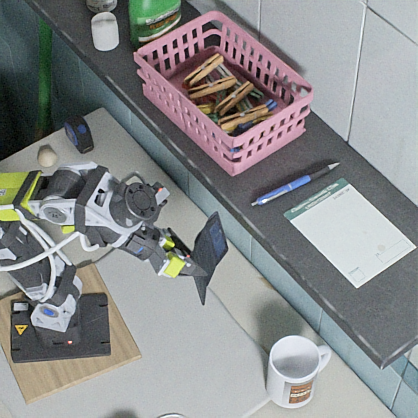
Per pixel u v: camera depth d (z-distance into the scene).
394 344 1.206
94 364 1.773
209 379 1.769
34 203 1.457
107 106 2.174
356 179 1.365
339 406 1.733
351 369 1.795
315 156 1.390
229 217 1.915
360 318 1.229
